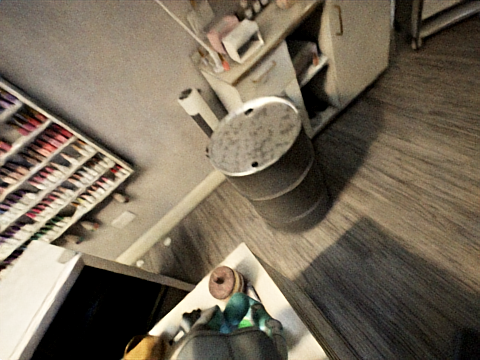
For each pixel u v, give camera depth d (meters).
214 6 1.338
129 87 1.328
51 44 1.096
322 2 1.213
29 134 1.172
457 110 1.450
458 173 1.276
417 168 1.376
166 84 1.415
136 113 1.415
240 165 1.022
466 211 1.179
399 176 1.396
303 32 1.461
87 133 1.345
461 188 1.236
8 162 1.210
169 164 1.710
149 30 1.243
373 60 1.611
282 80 1.309
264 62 1.194
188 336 0.168
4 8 0.981
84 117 1.298
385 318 1.107
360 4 1.317
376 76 1.829
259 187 1.054
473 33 1.674
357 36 1.426
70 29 1.101
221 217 1.846
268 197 1.112
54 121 1.183
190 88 1.361
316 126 1.739
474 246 1.102
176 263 1.817
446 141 1.385
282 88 1.341
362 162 1.543
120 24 1.176
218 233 1.778
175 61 1.376
